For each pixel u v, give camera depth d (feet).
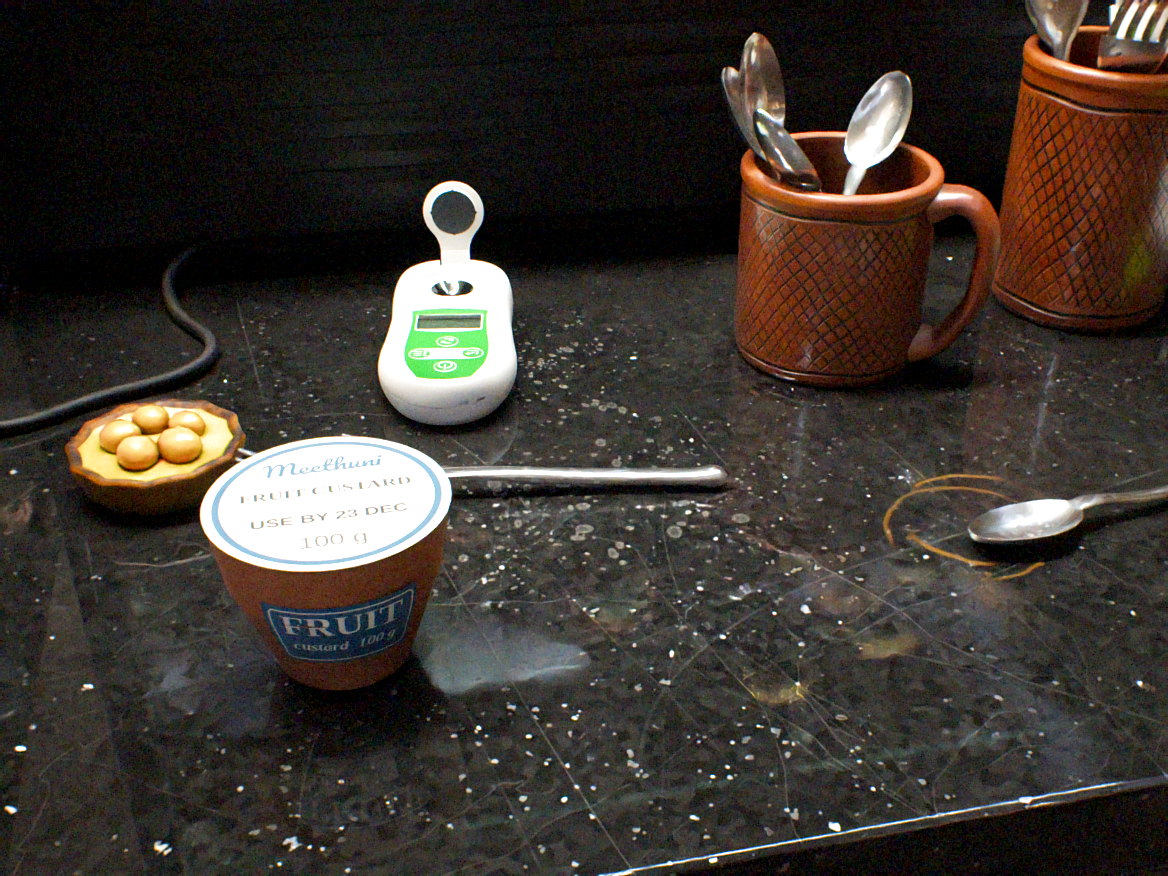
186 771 1.336
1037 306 2.171
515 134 2.294
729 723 1.406
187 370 1.974
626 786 1.330
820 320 1.940
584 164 2.350
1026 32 2.425
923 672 1.479
